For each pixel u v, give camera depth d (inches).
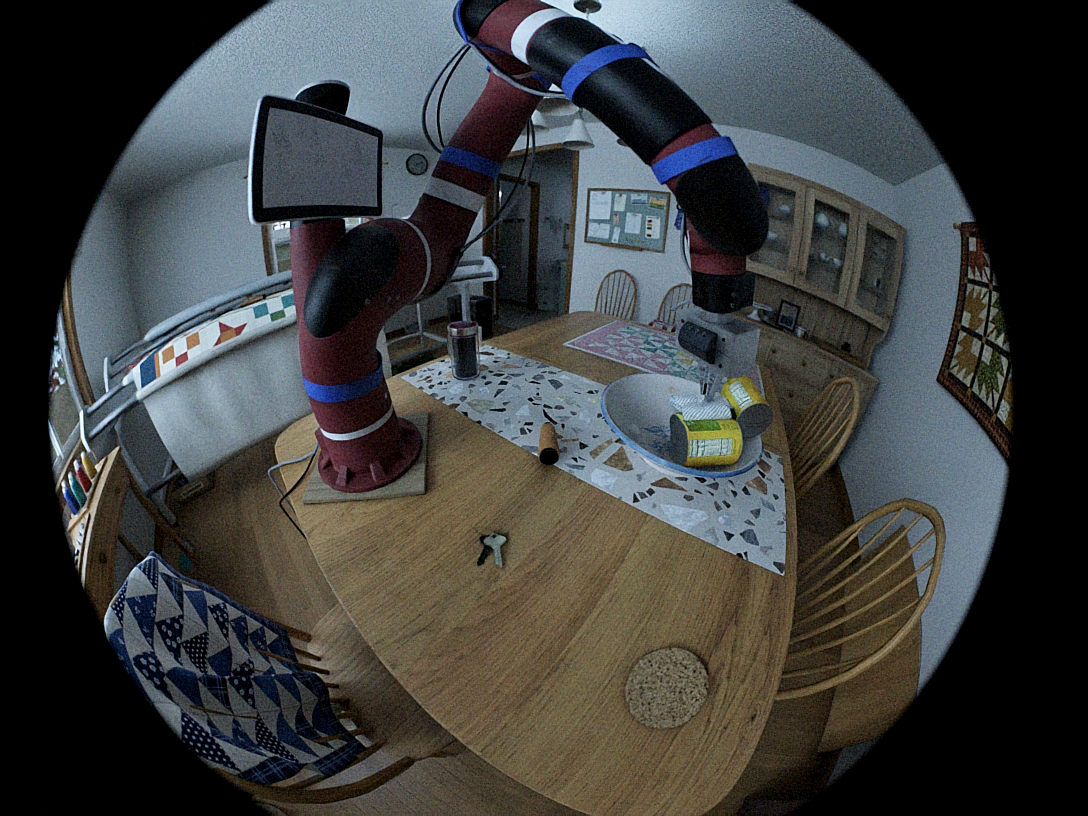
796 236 43.94
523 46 5.06
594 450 20.47
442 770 13.32
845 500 42.95
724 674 7.05
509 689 7.70
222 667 4.07
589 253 98.02
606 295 97.37
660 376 23.28
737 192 6.20
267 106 3.26
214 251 48.26
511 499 16.53
